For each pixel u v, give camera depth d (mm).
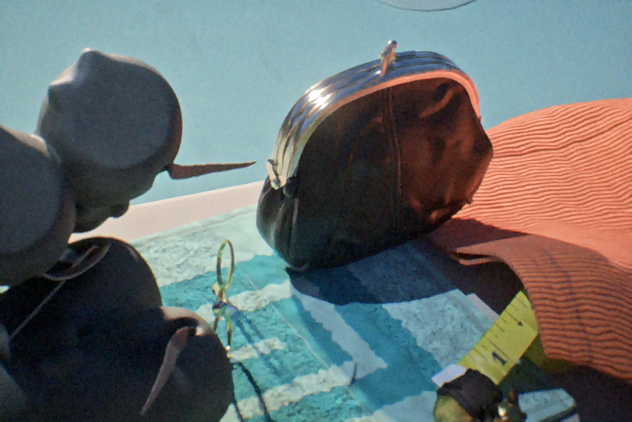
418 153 661
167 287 652
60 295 567
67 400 529
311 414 594
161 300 589
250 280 660
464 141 675
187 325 558
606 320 601
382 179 655
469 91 671
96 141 518
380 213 661
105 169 517
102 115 521
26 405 521
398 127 652
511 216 708
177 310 563
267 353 622
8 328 553
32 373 531
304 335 633
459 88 668
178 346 541
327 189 641
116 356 540
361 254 672
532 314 612
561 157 755
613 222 712
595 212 718
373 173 652
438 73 656
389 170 655
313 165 637
